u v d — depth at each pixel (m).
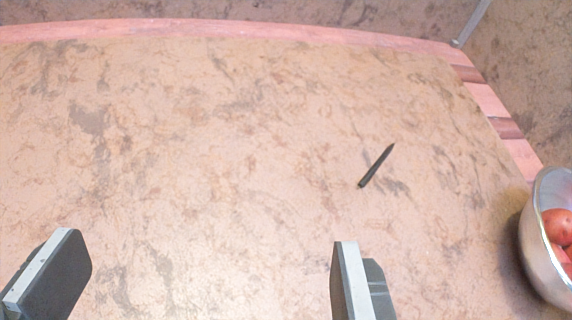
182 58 0.622
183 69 0.604
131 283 0.376
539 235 0.403
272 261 0.434
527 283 0.495
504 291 0.477
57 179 0.426
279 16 0.751
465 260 0.498
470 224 0.543
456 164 0.622
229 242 0.436
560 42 0.622
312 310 0.406
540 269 0.412
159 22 0.675
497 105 0.795
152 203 0.442
